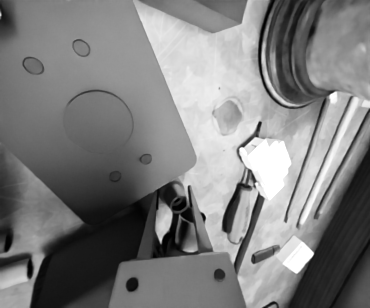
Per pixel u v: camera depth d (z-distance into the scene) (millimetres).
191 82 201
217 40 197
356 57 157
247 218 275
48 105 110
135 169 147
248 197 275
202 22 170
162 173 158
